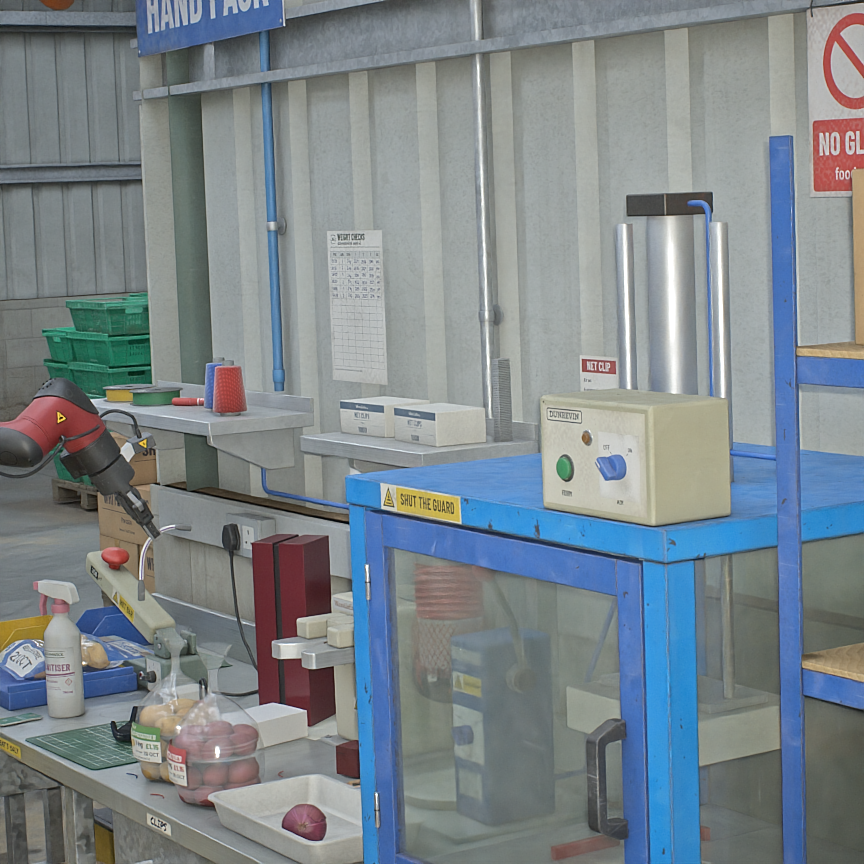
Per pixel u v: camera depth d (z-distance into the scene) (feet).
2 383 54.980
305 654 12.326
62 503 45.730
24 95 54.977
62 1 16.643
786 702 8.258
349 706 12.920
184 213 16.169
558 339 12.494
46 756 13.025
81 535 41.080
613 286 12.014
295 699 13.508
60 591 13.938
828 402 10.637
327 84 14.448
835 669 8.035
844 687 7.997
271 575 13.479
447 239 13.552
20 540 40.725
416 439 12.452
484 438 12.405
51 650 13.924
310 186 14.943
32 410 12.678
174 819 11.559
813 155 10.287
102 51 56.039
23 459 12.556
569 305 12.376
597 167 12.189
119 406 15.577
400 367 13.979
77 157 55.870
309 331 15.059
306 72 14.302
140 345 43.038
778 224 8.064
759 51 10.835
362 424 13.016
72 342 44.139
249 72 15.316
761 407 11.060
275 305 15.112
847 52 10.032
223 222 15.882
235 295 15.821
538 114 12.467
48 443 12.643
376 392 14.405
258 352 15.763
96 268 56.464
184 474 16.826
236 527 15.114
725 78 11.070
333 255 14.171
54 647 13.914
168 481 16.756
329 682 13.716
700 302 11.538
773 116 10.807
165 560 16.762
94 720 13.877
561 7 12.164
